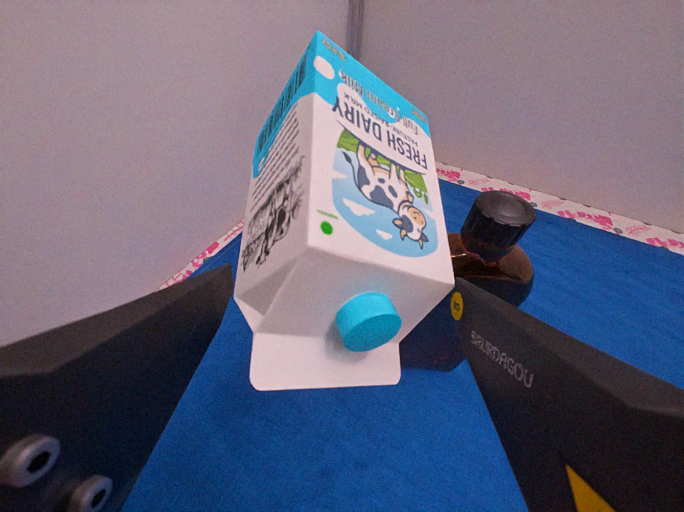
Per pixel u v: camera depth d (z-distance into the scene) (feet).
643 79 1.232
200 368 0.975
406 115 0.375
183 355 0.245
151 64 0.844
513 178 1.770
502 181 1.806
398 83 1.739
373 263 0.248
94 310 0.990
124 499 0.201
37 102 0.671
